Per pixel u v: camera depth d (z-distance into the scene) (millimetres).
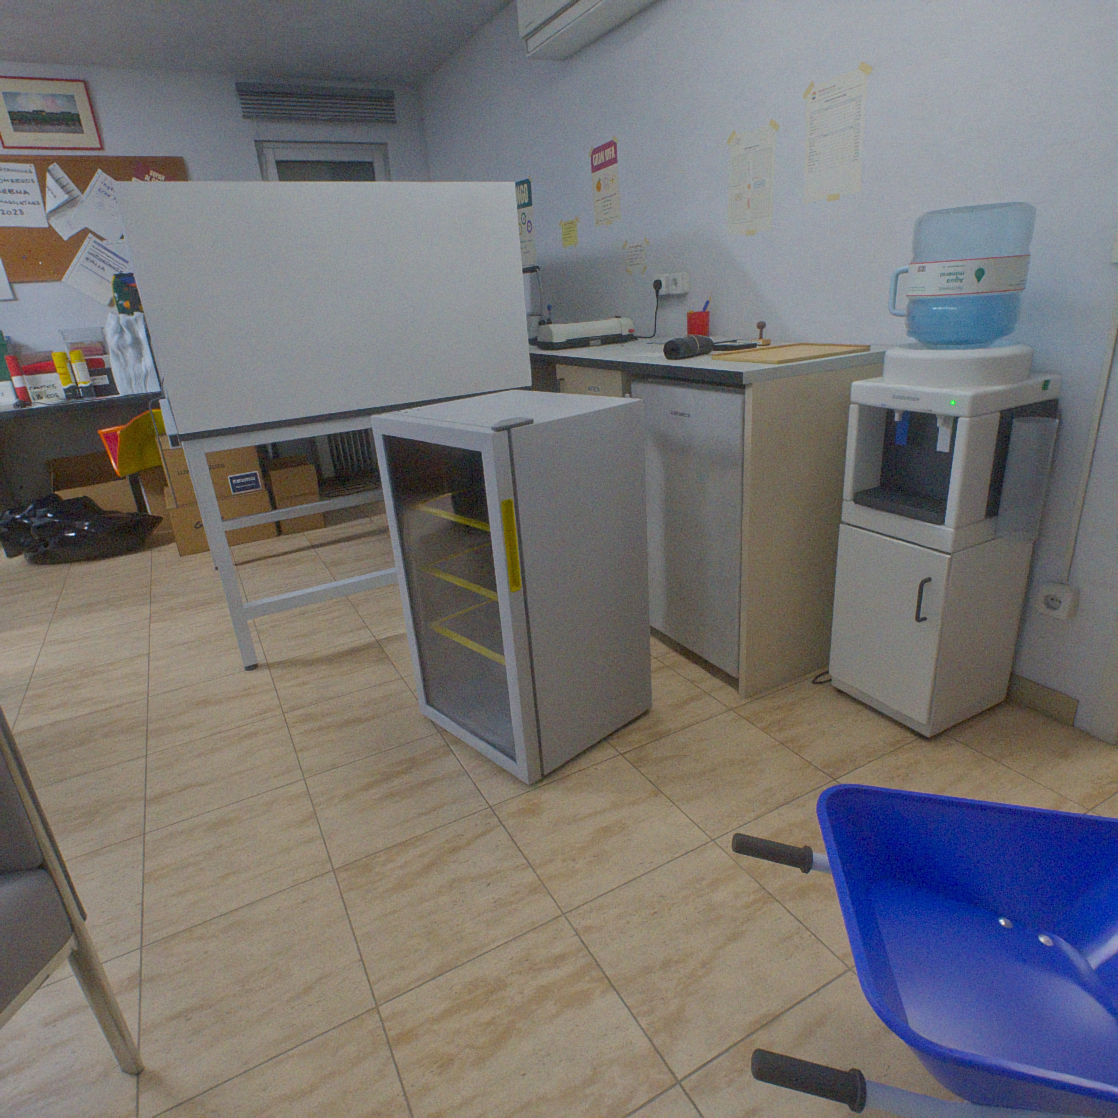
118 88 3810
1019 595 1770
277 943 1340
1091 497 1632
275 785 1787
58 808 1761
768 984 1193
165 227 1904
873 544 1754
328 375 2210
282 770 1843
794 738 1819
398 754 1873
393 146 4517
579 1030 1142
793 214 2183
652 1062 1087
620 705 1871
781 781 1668
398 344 2287
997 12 1574
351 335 2210
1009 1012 888
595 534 1659
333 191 2074
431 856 1522
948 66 1690
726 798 1627
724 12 2238
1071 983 945
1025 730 1784
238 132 4114
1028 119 1569
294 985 1254
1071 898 1029
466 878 1457
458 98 4037
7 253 3777
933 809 1061
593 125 2976
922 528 1628
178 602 2985
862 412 1720
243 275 2023
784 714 1921
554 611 1622
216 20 3275
